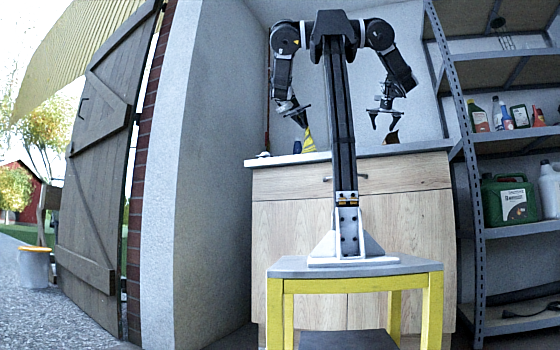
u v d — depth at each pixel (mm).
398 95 924
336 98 736
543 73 1076
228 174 1403
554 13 1029
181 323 939
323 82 1774
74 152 1623
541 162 954
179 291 965
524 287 1025
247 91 1691
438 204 859
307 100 1791
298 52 1910
